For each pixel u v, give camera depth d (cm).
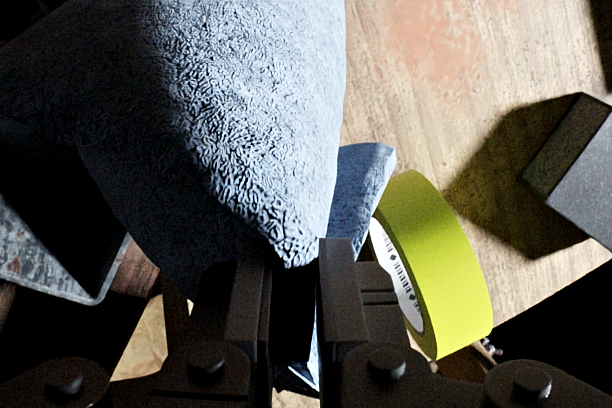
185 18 17.1
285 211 11.0
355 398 6.7
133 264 107.4
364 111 31.6
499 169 34.3
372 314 9.4
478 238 35.1
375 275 10.6
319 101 16.4
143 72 14.4
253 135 12.6
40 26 16.9
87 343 109.0
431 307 24.0
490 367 81.9
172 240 15.2
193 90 13.7
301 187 12.1
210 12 17.7
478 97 32.9
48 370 7.0
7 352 106.1
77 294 74.3
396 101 31.8
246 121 13.0
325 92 17.5
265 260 10.6
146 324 85.8
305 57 18.0
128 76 14.3
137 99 13.5
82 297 74.2
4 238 77.9
